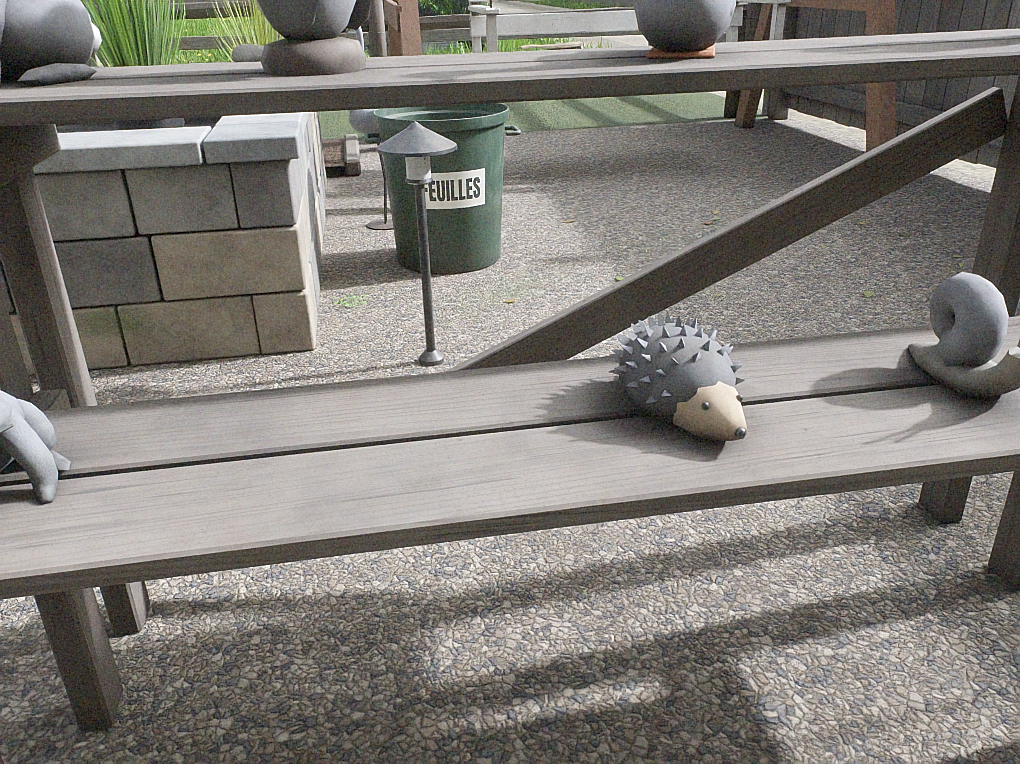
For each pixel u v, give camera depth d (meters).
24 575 0.580
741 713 1.015
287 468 0.692
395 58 0.944
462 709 1.030
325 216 3.156
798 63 0.796
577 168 3.810
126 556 0.592
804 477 0.665
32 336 0.963
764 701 1.030
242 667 1.102
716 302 2.252
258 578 1.264
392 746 0.983
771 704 1.026
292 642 1.140
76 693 0.986
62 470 0.699
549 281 2.437
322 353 2.011
